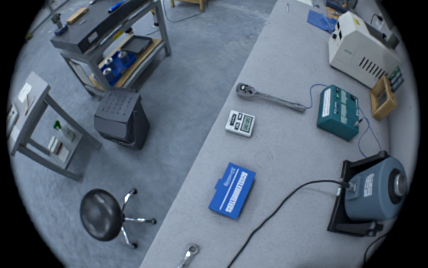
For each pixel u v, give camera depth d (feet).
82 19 3.404
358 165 1.450
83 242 3.467
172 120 5.310
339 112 1.684
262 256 1.290
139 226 3.907
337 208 1.379
